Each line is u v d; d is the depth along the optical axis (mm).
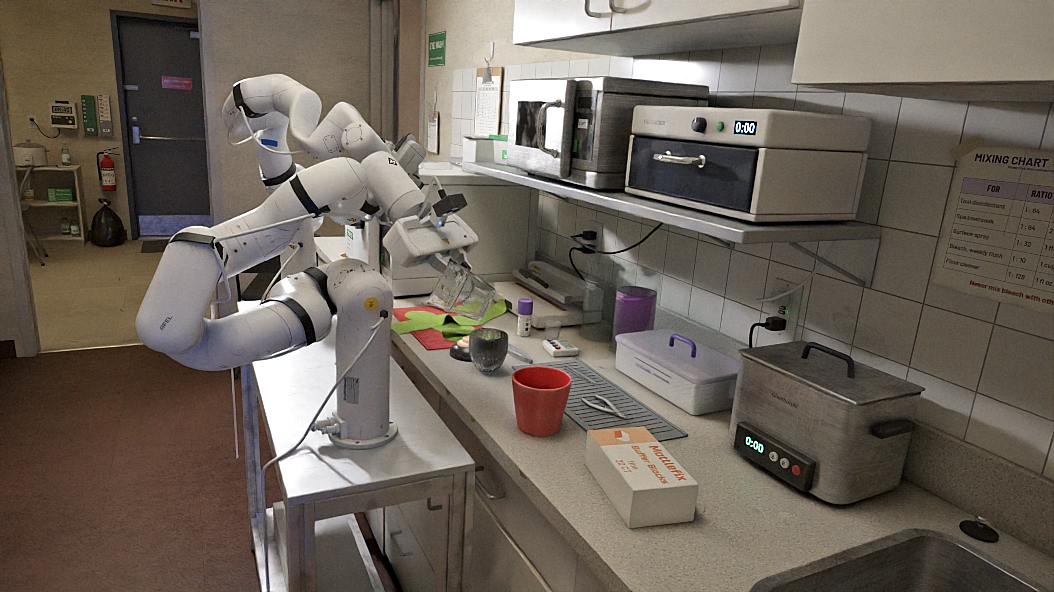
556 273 1942
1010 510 960
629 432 1073
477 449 1301
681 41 1340
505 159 1822
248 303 1981
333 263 1224
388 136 4121
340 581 1727
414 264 1115
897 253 1103
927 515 1001
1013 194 941
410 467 1138
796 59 884
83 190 6334
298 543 1060
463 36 2691
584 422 1228
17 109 5958
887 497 1044
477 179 1955
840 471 985
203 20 3595
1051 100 866
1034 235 921
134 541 2214
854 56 809
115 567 2089
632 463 977
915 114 1060
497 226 2024
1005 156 947
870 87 834
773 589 822
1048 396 921
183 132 6679
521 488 1063
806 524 959
